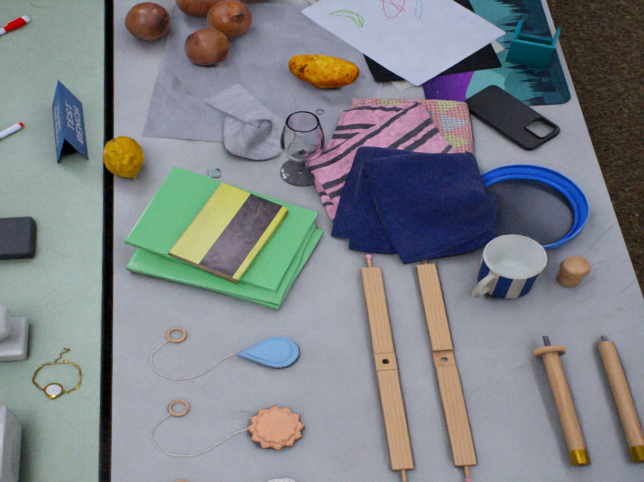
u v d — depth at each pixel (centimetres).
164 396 147.5
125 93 179.7
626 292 158.0
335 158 168.4
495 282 151.7
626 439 143.5
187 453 142.7
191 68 182.9
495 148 173.6
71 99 174.0
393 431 143.6
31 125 175.4
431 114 174.5
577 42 286.3
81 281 158.1
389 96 179.9
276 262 156.9
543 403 147.5
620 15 292.3
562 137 175.0
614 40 286.8
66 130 166.6
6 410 136.1
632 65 281.6
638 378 149.9
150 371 149.7
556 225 164.3
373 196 161.5
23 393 147.6
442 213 159.5
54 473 141.0
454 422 144.4
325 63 176.1
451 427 144.0
